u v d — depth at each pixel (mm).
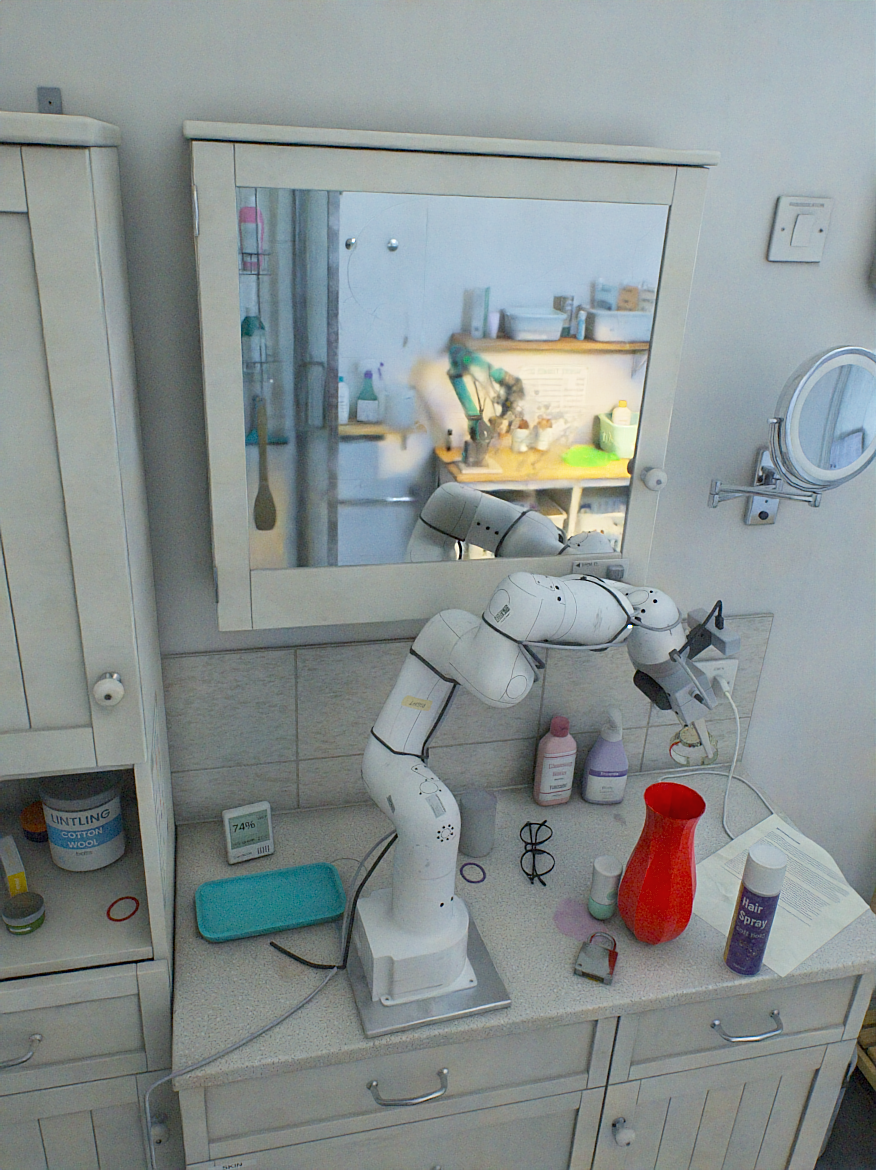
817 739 1763
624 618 1146
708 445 1445
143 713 1032
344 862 1437
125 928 1197
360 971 1232
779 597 1601
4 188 777
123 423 960
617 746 1559
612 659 1564
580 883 1419
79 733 1002
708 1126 1443
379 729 1204
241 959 1255
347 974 1240
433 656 1167
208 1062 1111
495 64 1153
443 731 1546
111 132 938
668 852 1236
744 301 1359
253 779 1499
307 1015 1178
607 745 1556
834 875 1460
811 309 1389
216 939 1263
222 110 1106
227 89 1098
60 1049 1189
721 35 1199
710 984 1254
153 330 1190
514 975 1252
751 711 1684
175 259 1161
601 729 1562
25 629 947
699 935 1333
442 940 1189
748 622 1597
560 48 1162
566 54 1166
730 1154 1489
